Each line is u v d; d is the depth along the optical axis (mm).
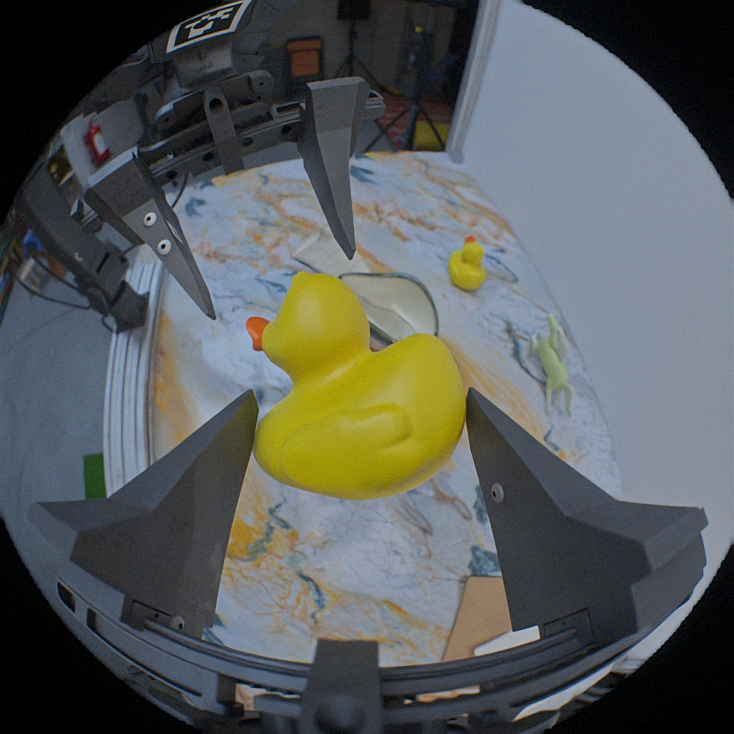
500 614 291
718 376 179
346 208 105
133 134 1503
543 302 490
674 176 160
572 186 358
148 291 407
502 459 74
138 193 76
